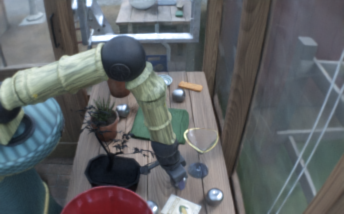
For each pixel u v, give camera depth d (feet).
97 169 3.149
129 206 2.717
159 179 3.314
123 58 1.772
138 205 2.636
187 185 3.250
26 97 1.992
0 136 2.198
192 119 4.135
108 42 1.838
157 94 2.034
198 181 3.295
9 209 2.627
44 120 2.587
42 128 2.500
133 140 3.800
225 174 3.371
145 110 2.172
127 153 3.620
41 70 1.968
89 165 3.175
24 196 2.812
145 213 2.577
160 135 2.371
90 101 4.424
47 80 1.929
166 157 2.672
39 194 3.292
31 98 2.023
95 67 1.840
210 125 4.041
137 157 3.572
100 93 4.586
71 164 6.628
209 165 3.483
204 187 3.227
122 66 1.787
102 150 3.646
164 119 2.270
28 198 2.911
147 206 2.511
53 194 5.890
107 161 3.231
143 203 2.560
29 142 2.349
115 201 2.740
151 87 2.007
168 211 2.966
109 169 3.054
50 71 1.927
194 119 4.136
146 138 3.784
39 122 2.556
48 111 2.693
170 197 3.110
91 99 4.464
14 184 2.614
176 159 2.663
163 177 3.338
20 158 2.221
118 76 1.847
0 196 2.456
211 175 3.363
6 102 2.041
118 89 4.344
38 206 3.172
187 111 4.270
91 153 3.598
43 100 2.088
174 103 4.411
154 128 2.293
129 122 4.070
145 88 1.987
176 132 3.846
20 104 2.025
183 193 3.162
